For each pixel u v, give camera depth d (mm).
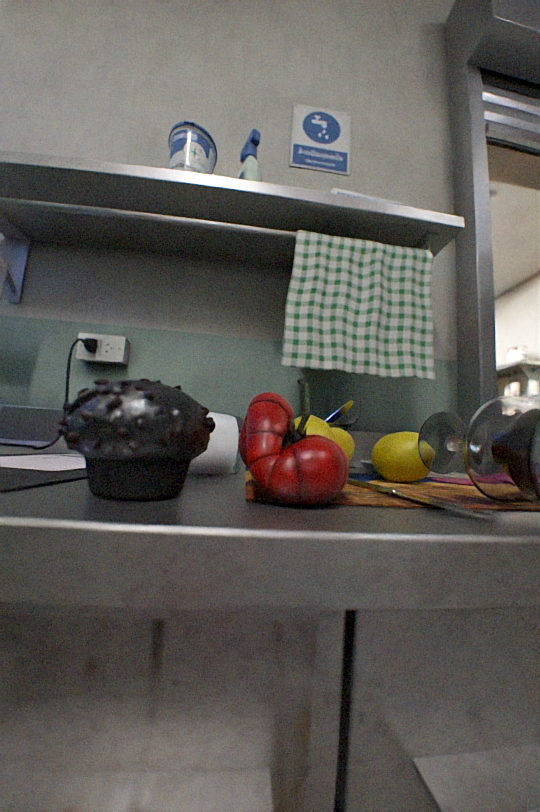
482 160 827
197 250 755
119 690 147
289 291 584
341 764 164
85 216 651
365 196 655
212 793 137
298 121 862
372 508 205
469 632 170
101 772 142
